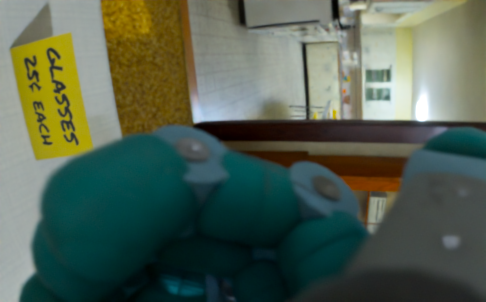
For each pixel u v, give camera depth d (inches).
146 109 60.43
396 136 61.83
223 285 2.74
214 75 90.09
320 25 103.85
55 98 9.73
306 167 2.19
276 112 166.33
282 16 101.81
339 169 59.62
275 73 162.56
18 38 9.29
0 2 8.28
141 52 57.24
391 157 63.21
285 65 187.38
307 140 69.62
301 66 249.78
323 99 263.65
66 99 9.77
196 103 80.33
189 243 2.18
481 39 97.98
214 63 89.66
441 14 144.52
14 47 9.19
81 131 10.21
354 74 267.11
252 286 2.24
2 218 9.13
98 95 13.76
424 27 184.79
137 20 54.92
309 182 2.04
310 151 71.10
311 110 270.96
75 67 9.39
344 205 2.00
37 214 10.65
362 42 243.24
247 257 2.37
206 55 84.35
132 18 53.79
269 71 150.51
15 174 9.70
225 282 2.78
